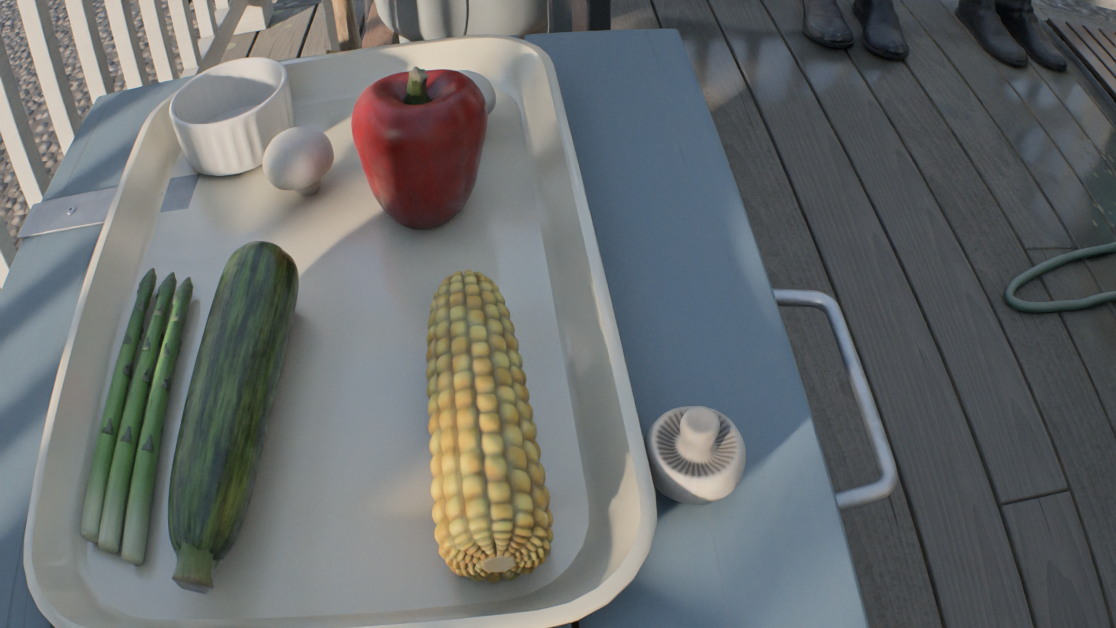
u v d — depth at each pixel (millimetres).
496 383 398
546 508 369
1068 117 1574
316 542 391
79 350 440
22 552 379
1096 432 1043
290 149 522
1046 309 1184
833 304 496
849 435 1061
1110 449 1022
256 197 559
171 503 359
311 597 372
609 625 366
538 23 1221
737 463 389
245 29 1787
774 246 1289
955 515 976
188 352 469
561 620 337
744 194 1369
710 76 1605
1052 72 1702
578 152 583
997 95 1605
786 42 1712
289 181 526
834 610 366
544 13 1214
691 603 372
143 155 563
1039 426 1056
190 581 345
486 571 360
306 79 628
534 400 445
